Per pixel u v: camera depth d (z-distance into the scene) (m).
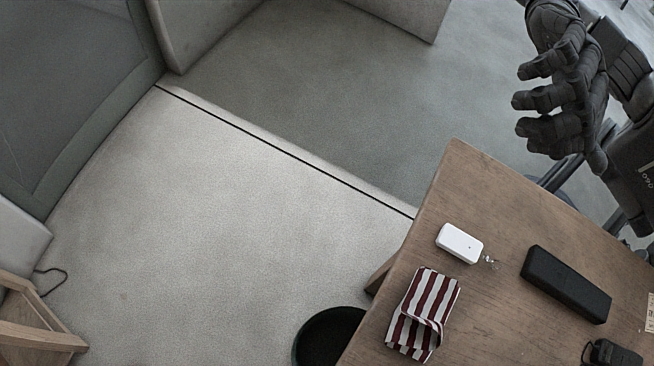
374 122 1.431
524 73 0.198
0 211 0.817
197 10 1.336
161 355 0.994
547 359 0.358
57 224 1.159
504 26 1.829
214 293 1.106
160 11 1.150
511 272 0.415
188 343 1.023
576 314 0.385
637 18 2.449
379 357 0.366
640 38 2.207
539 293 0.401
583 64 0.174
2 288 0.891
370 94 1.494
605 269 0.415
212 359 1.007
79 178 1.254
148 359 0.982
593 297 0.374
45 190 1.101
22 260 0.981
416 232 0.436
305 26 1.673
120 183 1.257
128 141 1.340
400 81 1.540
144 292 1.085
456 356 0.366
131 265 1.122
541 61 0.183
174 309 1.070
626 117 1.616
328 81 1.514
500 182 0.473
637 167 0.447
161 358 0.989
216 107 1.428
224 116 1.410
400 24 1.682
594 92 0.179
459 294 0.401
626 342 0.356
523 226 0.444
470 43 1.710
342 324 1.079
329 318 1.035
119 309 1.047
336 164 1.337
